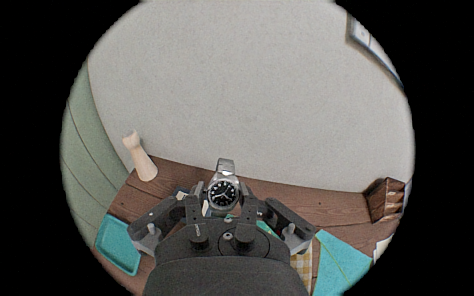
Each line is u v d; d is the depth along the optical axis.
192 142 0.331
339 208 0.323
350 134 0.236
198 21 0.145
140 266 0.161
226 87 0.225
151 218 0.077
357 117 0.206
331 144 0.265
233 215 0.287
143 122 0.310
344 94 0.185
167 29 0.153
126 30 0.135
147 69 0.209
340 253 0.211
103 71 0.201
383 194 0.257
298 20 0.124
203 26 0.152
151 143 0.363
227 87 0.225
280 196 0.349
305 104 0.220
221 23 0.147
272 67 0.188
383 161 0.256
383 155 0.243
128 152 0.427
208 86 0.228
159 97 0.254
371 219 0.275
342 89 0.181
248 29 0.151
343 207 0.325
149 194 0.308
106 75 0.211
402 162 0.229
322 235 0.257
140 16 0.119
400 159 0.226
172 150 0.366
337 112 0.213
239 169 0.373
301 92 0.207
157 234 0.071
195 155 0.363
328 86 0.186
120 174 0.484
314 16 0.110
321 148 0.278
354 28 0.085
